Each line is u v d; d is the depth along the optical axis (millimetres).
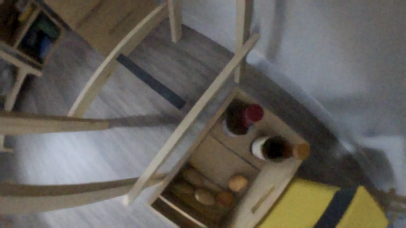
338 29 238
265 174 493
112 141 583
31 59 535
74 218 513
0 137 444
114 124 595
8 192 56
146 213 533
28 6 360
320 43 314
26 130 177
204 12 522
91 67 644
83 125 405
